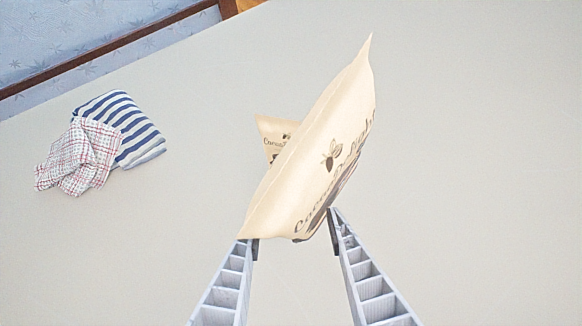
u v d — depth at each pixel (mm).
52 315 515
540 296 469
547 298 467
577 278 477
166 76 755
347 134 138
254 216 116
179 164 633
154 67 773
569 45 695
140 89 741
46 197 622
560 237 507
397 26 770
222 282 144
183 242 555
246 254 152
